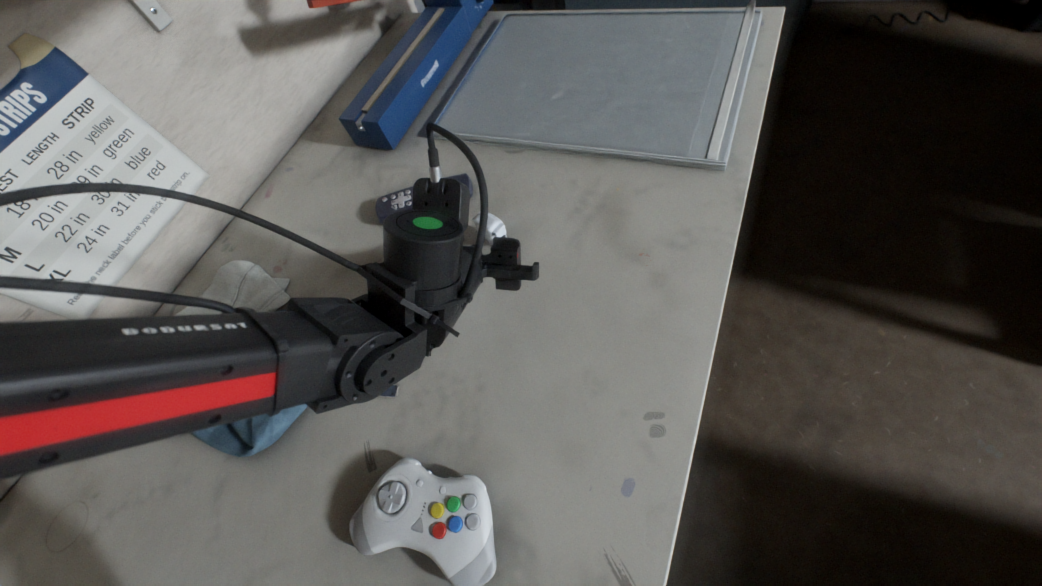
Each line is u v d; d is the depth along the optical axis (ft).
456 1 2.590
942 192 4.669
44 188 0.737
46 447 0.541
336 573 1.355
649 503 1.264
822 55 6.088
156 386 0.619
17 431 0.513
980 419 3.594
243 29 2.216
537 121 2.159
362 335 0.918
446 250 1.010
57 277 1.781
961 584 3.130
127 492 1.665
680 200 1.781
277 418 1.586
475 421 1.502
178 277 2.214
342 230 2.139
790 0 5.230
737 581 3.415
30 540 1.653
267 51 2.355
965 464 3.468
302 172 2.454
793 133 5.512
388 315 1.077
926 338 3.988
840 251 4.589
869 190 4.873
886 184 4.864
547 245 1.815
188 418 0.681
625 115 2.041
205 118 2.153
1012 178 4.575
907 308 4.156
